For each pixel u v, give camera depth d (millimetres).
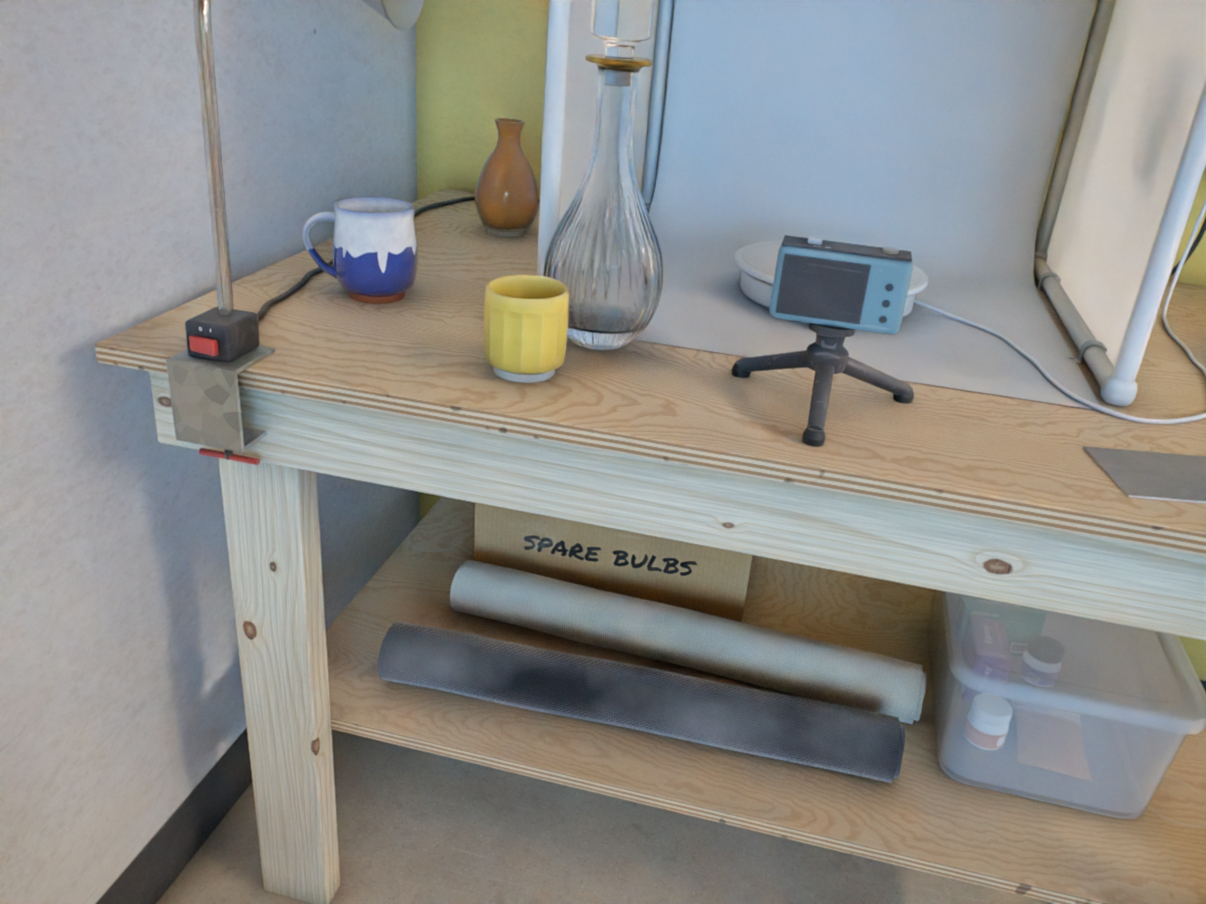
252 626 1094
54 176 891
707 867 1368
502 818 1419
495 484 897
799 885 1352
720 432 829
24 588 941
